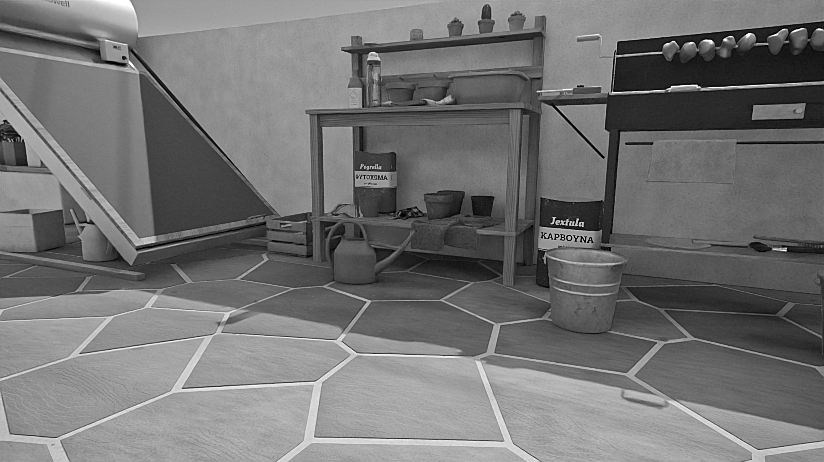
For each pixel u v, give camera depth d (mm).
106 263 2691
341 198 3204
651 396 1287
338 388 1307
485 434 1105
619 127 1932
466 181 2823
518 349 1570
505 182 2728
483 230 2284
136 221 2369
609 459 1026
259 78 3341
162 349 1559
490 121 2233
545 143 2606
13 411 1208
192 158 3045
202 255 2892
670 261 2439
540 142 2617
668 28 2303
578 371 1421
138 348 1567
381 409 1205
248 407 1214
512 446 1070
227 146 3552
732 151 1755
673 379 1383
